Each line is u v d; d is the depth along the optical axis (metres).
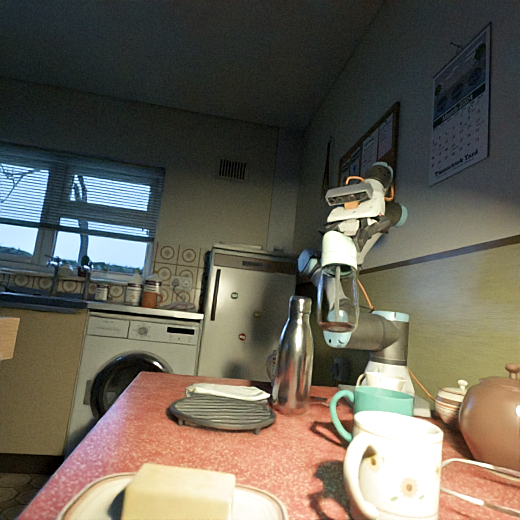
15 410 1.892
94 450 0.453
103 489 0.340
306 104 2.592
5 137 2.604
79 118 2.701
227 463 0.458
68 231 2.638
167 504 0.291
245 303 2.113
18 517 0.309
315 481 0.434
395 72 1.495
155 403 0.696
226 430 0.584
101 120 2.725
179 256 2.686
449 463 0.545
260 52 2.128
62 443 1.907
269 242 2.812
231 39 2.051
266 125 2.926
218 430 0.580
